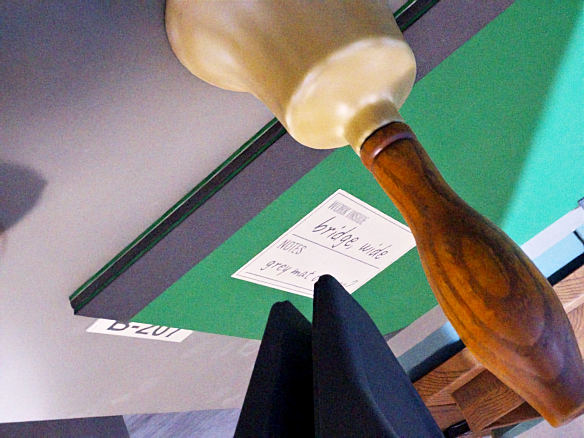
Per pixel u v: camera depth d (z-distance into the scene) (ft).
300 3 0.658
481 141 1.220
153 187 0.956
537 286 0.542
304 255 1.259
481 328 0.541
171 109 0.850
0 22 0.652
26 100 0.739
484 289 0.543
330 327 0.326
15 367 1.176
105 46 0.729
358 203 1.194
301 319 0.380
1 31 0.660
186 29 0.724
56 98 0.755
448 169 1.249
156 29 0.742
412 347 2.426
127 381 1.428
